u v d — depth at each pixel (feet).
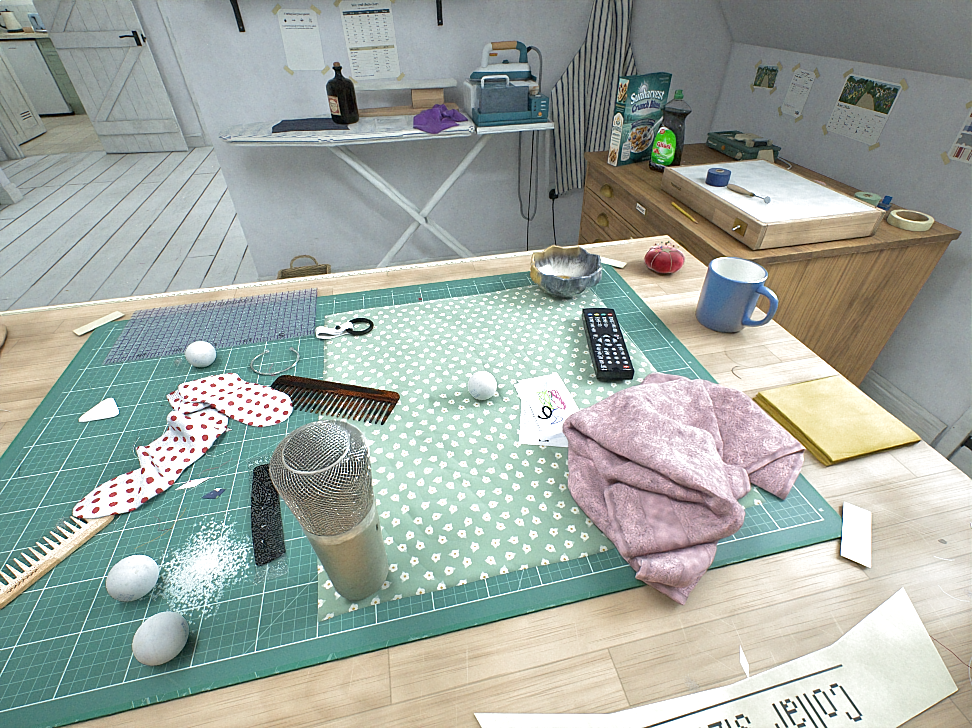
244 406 2.042
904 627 1.331
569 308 2.626
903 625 1.335
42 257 10.013
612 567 1.472
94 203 12.454
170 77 15.316
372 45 6.651
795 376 2.174
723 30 7.531
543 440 1.874
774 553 1.505
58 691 1.234
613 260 3.061
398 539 1.555
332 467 1.020
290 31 6.361
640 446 1.552
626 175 5.805
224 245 10.350
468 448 1.853
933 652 1.281
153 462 1.750
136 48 14.278
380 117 6.700
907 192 5.449
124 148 15.973
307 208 7.799
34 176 14.312
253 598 1.413
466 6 6.618
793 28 6.305
